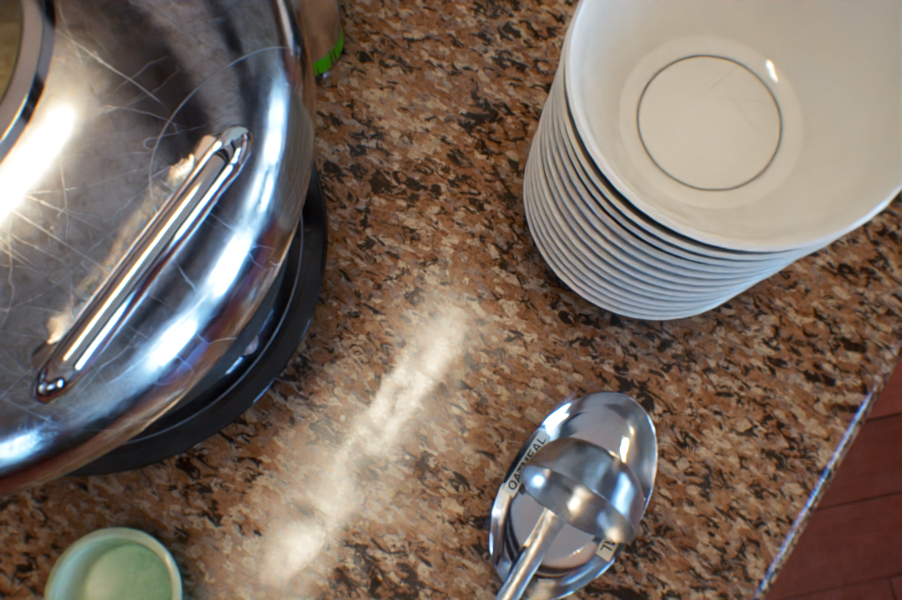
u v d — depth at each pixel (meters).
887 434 1.443
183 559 0.506
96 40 0.299
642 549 0.511
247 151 0.264
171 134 0.304
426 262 0.545
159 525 0.509
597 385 0.530
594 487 0.443
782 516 0.516
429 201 0.553
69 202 0.290
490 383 0.529
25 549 0.505
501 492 0.506
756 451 0.523
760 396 0.530
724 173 0.390
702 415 0.527
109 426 0.314
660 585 0.506
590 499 0.506
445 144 0.561
